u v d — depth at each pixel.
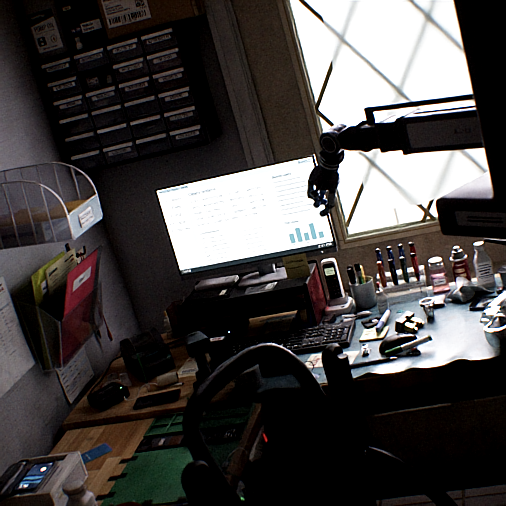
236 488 2.135
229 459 1.978
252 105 2.978
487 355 2.284
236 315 2.807
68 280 2.546
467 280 2.739
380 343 2.543
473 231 1.902
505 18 1.668
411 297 2.819
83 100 3.088
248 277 2.914
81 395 2.820
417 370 2.319
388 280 3.112
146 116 2.899
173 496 2.057
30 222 2.318
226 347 2.618
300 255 2.765
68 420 2.620
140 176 3.145
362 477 2.190
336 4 2.843
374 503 2.294
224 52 2.927
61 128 2.980
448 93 2.862
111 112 3.082
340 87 2.928
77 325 2.722
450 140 2.060
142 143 2.996
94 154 2.968
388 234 3.044
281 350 2.193
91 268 2.727
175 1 2.754
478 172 2.924
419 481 2.165
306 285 2.713
